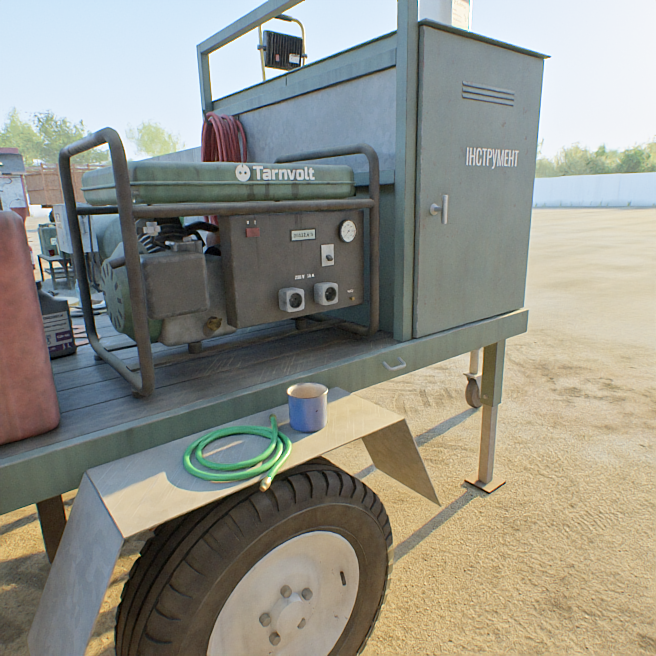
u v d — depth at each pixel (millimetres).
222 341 1472
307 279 1237
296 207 1137
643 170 39493
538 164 42428
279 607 998
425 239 1374
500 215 1580
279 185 1139
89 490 843
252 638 985
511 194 1596
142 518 746
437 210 1351
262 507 897
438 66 1274
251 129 1881
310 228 1210
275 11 1620
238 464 869
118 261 1040
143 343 971
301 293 1189
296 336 1505
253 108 1816
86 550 786
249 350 1378
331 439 974
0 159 7041
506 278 1676
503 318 1682
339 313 1703
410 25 1204
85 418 970
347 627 1134
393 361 1364
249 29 1785
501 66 1436
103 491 819
